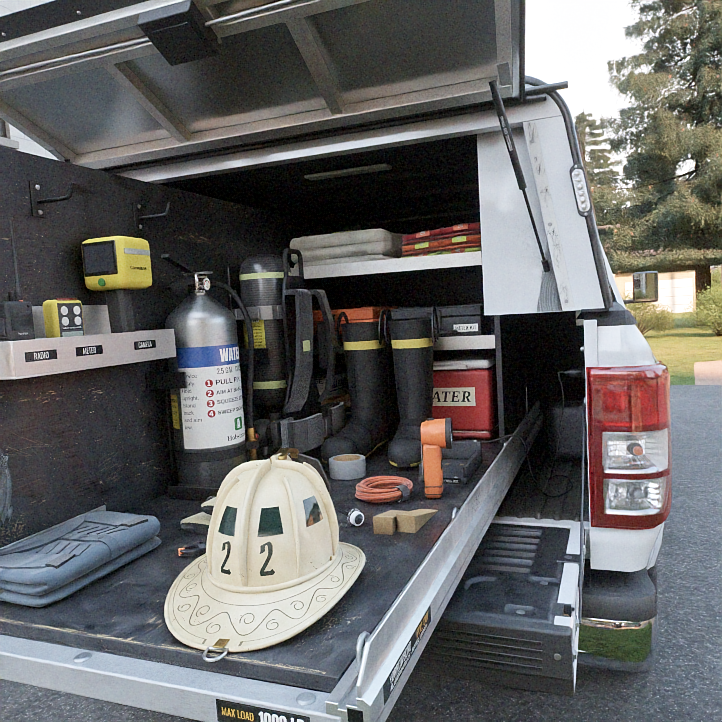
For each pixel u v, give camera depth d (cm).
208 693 80.5
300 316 181.0
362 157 226.7
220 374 158.2
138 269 140.5
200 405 157.0
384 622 80.3
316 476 104.5
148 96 166.5
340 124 166.1
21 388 126.4
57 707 252.7
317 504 102.2
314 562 98.8
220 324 157.9
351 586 103.9
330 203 310.4
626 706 232.4
